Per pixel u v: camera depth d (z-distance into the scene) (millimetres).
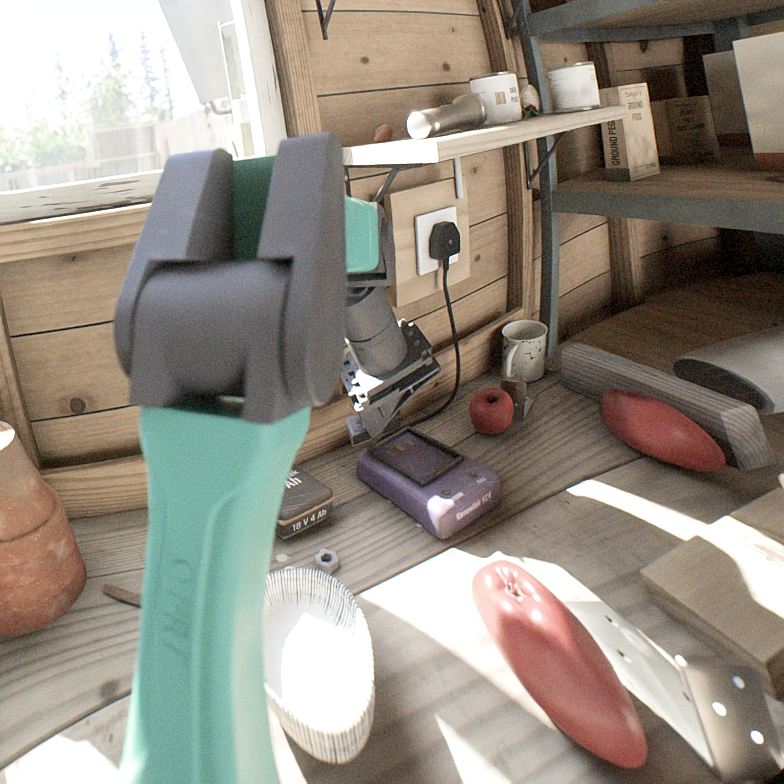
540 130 452
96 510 512
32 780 250
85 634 319
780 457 404
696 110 659
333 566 349
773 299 753
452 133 503
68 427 575
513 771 238
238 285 194
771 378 475
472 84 595
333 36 669
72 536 393
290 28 606
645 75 885
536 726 250
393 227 607
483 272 719
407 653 278
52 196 571
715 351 508
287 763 241
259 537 168
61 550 362
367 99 676
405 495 398
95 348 587
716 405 398
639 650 277
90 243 547
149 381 195
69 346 581
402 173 684
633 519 349
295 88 604
